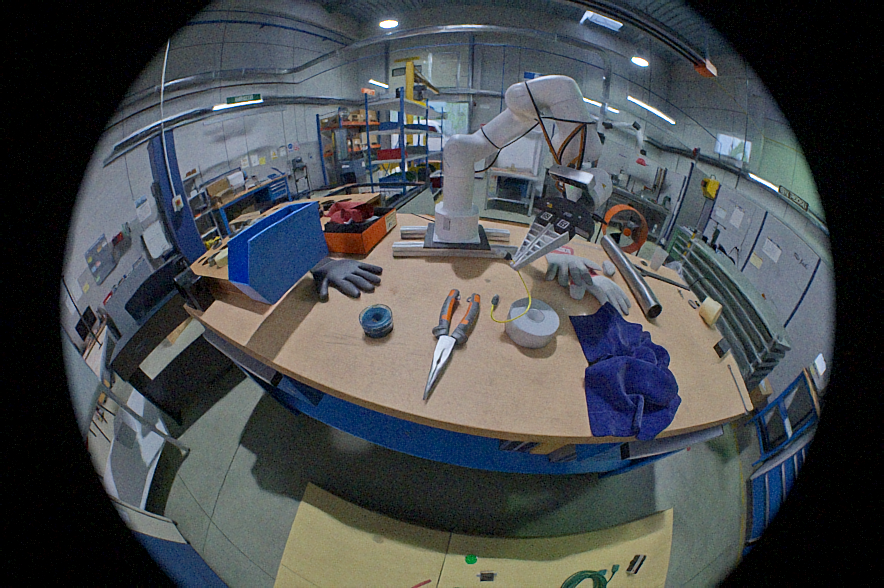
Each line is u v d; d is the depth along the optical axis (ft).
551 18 7.090
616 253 2.000
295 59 7.549
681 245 6.151
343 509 1.983
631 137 14.892
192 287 1.129
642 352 0.961
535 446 2.201
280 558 1.178
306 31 5.646
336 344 1.195
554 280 1.744
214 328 1.193
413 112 8.826
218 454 2.172
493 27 5.740
